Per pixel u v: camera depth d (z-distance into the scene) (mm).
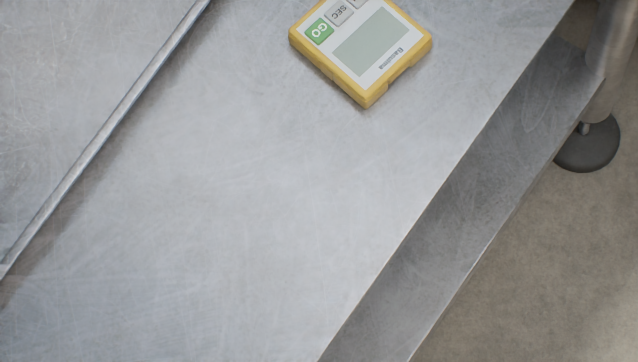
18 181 1054
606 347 1870
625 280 1900
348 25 1067
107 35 1093
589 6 2043
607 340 1873
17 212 1046
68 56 1089
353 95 1061
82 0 1105
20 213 1046
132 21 1097
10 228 1042
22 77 1084
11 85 1082
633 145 1966
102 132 1041
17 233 1040
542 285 1902
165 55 1061
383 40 1061
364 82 1051
